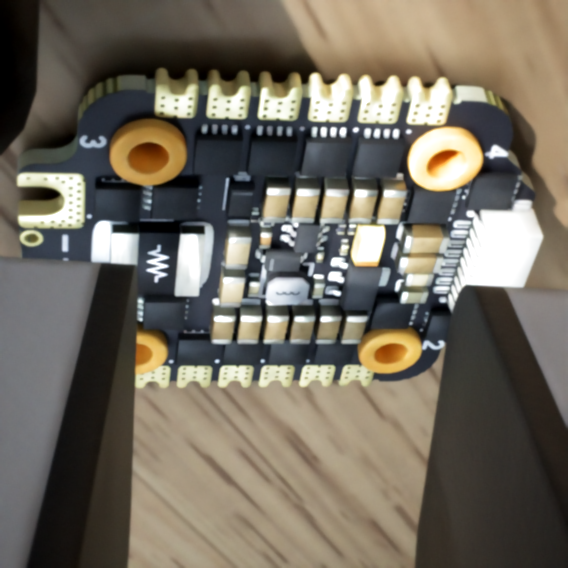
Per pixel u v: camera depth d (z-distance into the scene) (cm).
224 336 9.5
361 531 12.6
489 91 8.4
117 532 6.0
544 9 8.1
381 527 12.6
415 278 9.3
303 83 8.4
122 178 8.4
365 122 8.3
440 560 6.6
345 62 8.3
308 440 11.4
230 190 8.5
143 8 7.8
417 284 9.4
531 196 9.0
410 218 8.9
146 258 8.9
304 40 8.1
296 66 8.3
